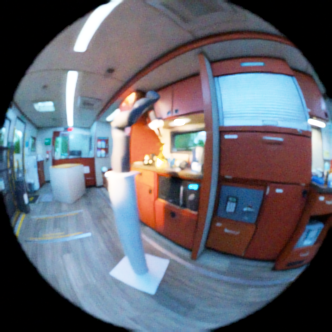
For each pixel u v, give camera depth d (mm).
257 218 608
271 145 515
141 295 327
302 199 309
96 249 723
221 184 830
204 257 790
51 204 1140
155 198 1130
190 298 312
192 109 1023
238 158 690
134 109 512
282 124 443
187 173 808
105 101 1755
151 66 888
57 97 919
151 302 267
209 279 493
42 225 519
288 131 403
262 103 527
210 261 719
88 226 1065
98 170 2729
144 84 1202
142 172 1218
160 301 287
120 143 483
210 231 838
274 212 482
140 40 509
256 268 416
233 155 714
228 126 719
